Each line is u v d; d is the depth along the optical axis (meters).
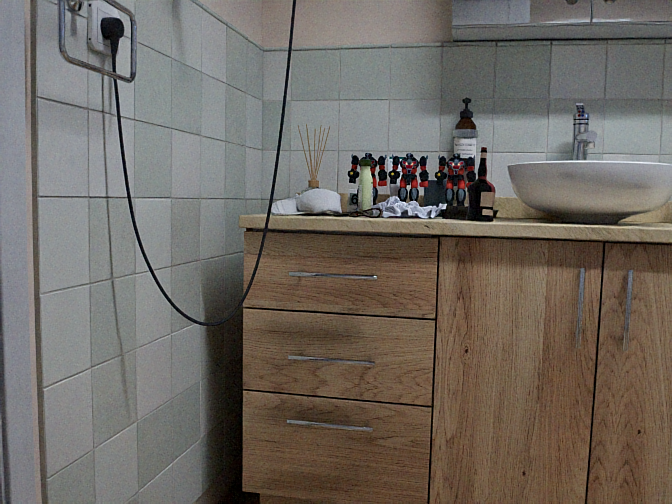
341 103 1.850
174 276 1.387
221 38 1.576
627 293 1.255
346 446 1.454
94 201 1.079
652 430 1.307
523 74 1.735
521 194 1.455
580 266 1.310
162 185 1.315
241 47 1.710
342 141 1.860
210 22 1.507
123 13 1.137
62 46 0.892
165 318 1.353
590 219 1.412
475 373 1.376
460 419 1.392
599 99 1.700
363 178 1.536
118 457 1.187
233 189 1.702
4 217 0.870
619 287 1.297
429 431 1.409
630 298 1.253
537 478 1.367
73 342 1.038
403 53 1.800
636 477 1.322
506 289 1.346
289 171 1.903
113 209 1.138
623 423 1.319
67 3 0.979
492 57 1.748
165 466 1.378
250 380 1.490
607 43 1.692
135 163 1.206
